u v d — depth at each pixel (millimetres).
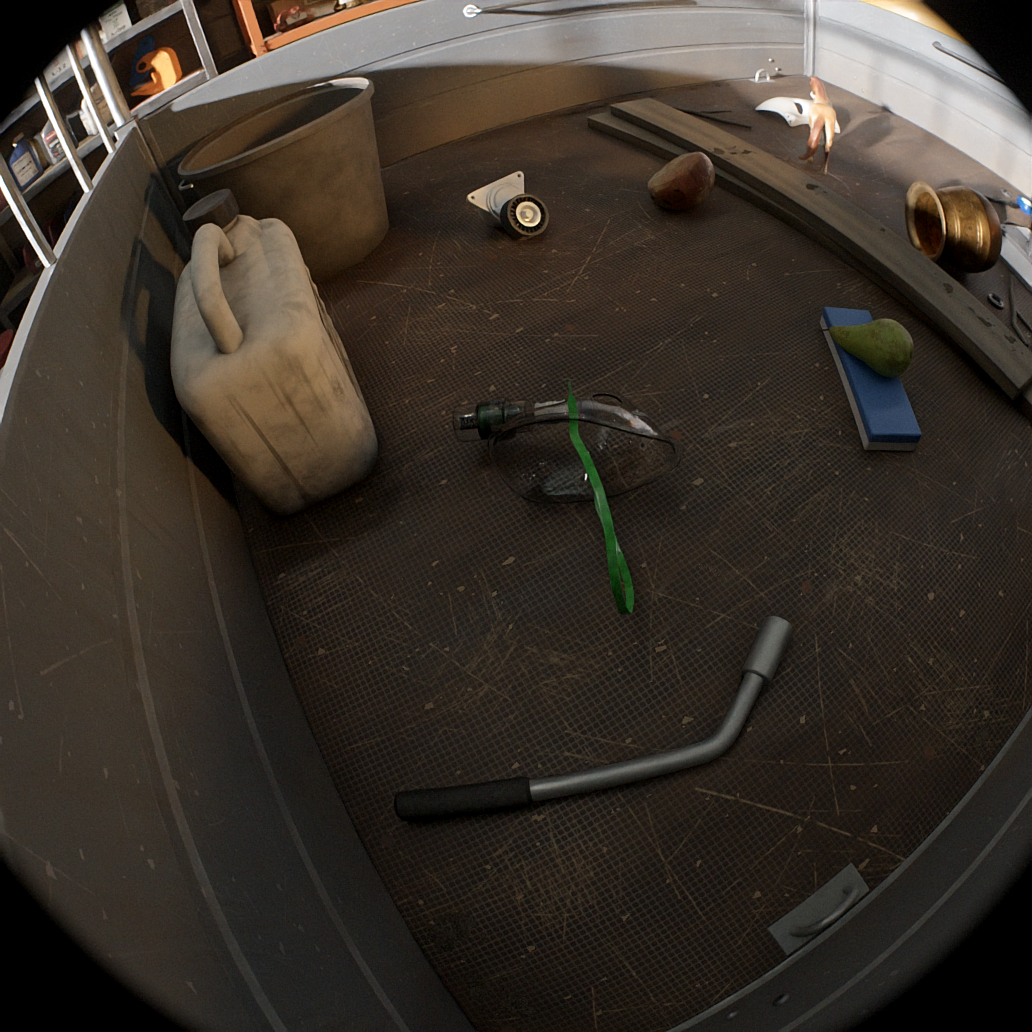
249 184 570
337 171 619
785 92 1043
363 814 370
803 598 413
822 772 337
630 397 546
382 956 253
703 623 417
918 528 424
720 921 291
